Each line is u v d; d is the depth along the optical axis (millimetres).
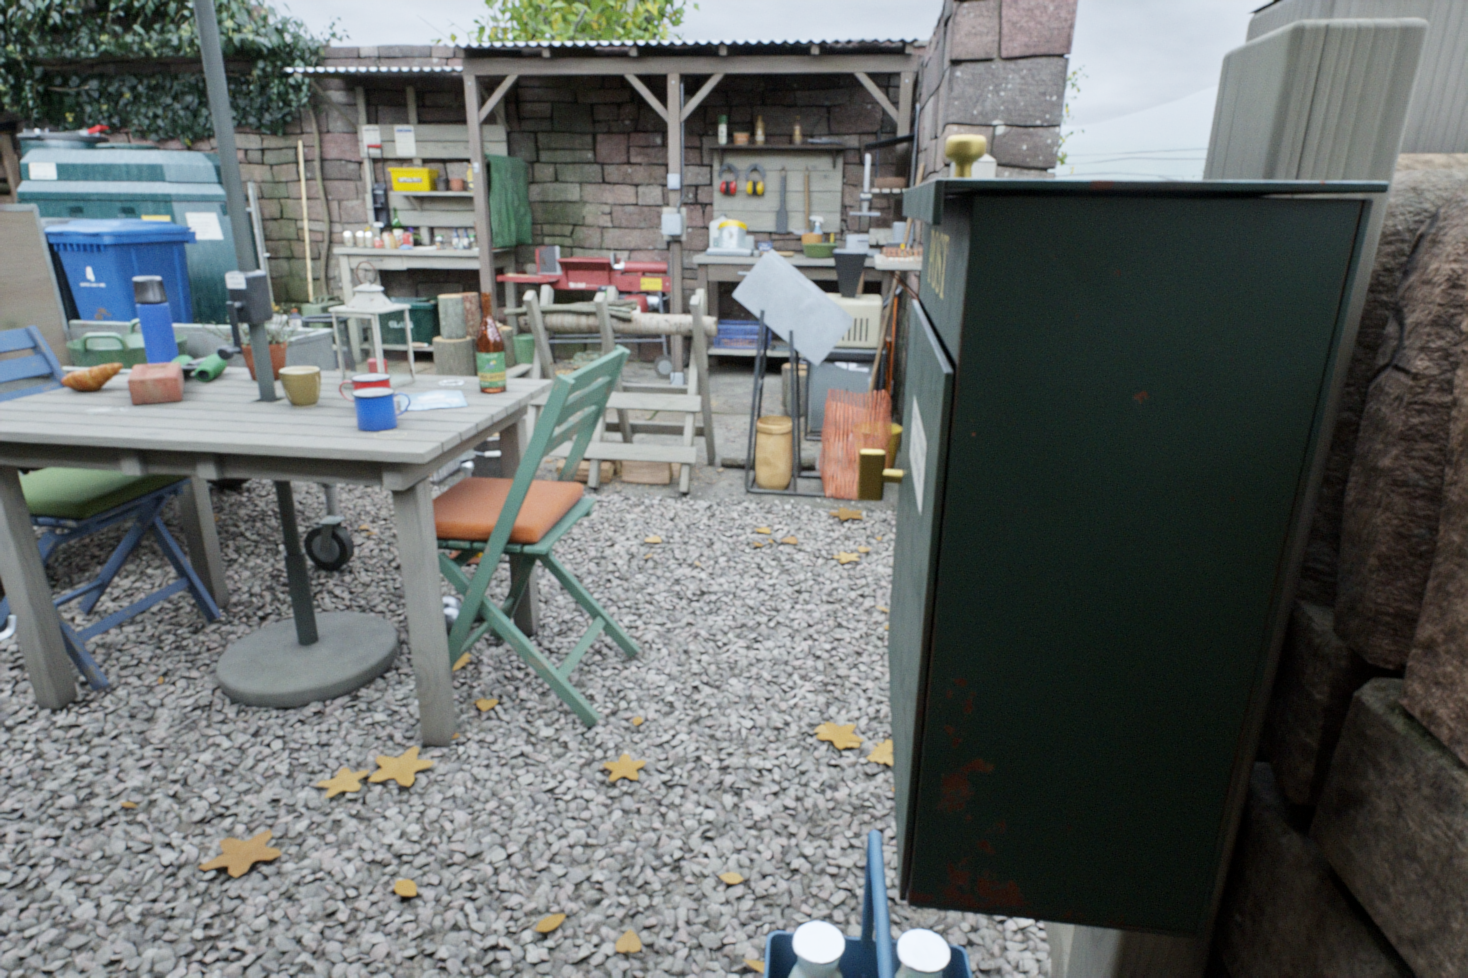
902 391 5014
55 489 2195
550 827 1780
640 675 2343
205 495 2603
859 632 2596
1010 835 439
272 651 2320
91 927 1513
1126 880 438
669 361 6232
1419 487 416
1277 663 502
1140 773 418
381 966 1444
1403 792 390
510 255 6731
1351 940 437
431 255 6409
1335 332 345
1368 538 436
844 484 3965
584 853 1718
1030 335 361
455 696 2227
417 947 1498
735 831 1778
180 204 6267
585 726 2117
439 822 1788
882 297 5963
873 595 2867
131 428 1867
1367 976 422
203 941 1505
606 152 6503
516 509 1921
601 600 2780
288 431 1857
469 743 2036
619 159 6502
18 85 6971
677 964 1455
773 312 3577
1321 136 415
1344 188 324
